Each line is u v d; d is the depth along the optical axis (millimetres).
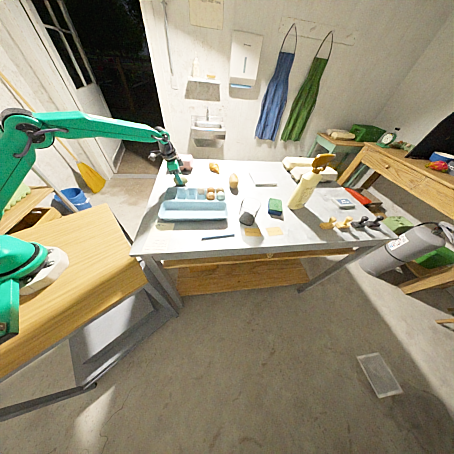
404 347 1130
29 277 476
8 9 1110
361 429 844
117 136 457
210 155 2151
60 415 783
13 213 1020
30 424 756
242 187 832
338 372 999
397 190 1846
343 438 817
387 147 1603
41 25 1310
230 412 842
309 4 1269
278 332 1121
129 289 528
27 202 1100
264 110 1768
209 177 871
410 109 1707
